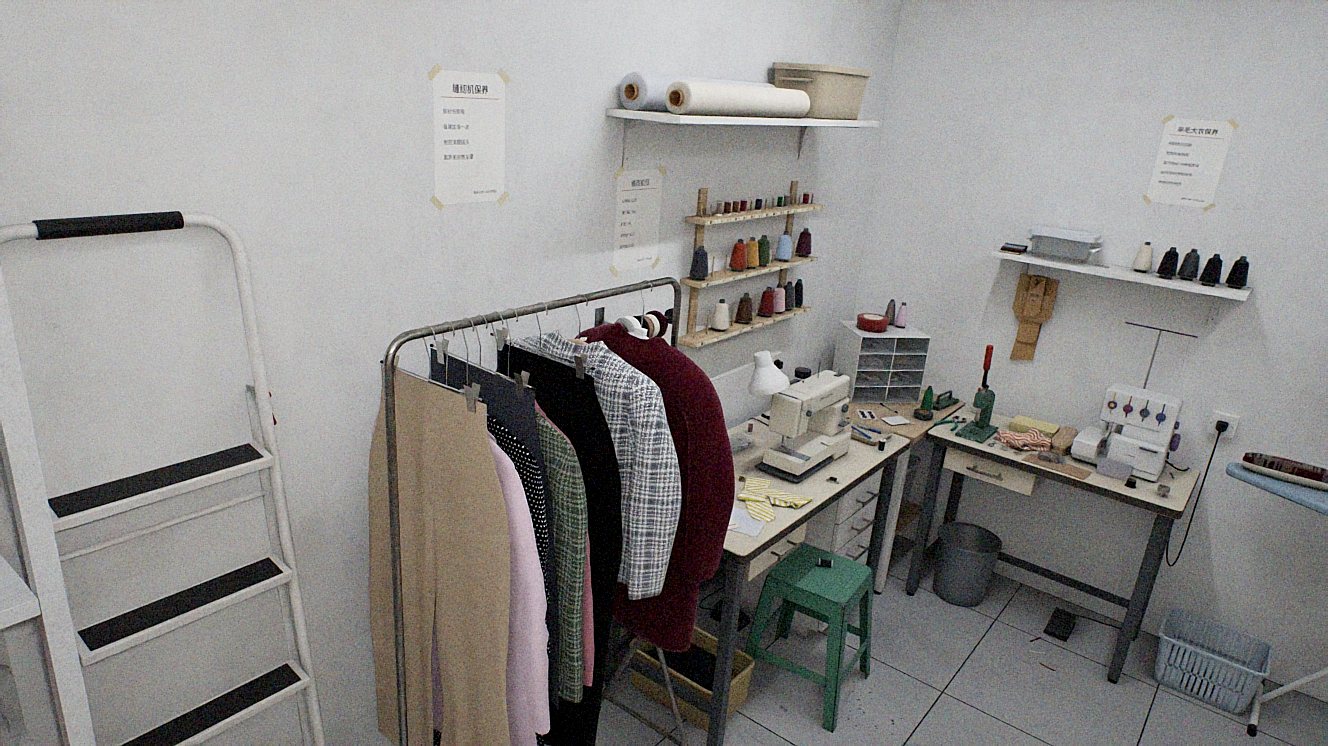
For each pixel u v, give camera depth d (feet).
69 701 3.754
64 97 4.368
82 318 4.704
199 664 5.835
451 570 5.612
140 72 4.608
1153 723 9.599
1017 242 11.226
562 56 6.962
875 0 10.888
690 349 9.648
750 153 9.546
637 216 8.268
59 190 4.459
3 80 4.155
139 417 5.085
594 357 6.175
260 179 5.277
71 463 4.857
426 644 6.020
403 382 5.489
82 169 4.516
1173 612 10.661
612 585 6.177
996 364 11.764
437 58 6.041
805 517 8.563
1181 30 9.592
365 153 5.795
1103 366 10.899
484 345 7.134
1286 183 9.304
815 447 9.470
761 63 9.244
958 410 11.762
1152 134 9.992
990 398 10.828
